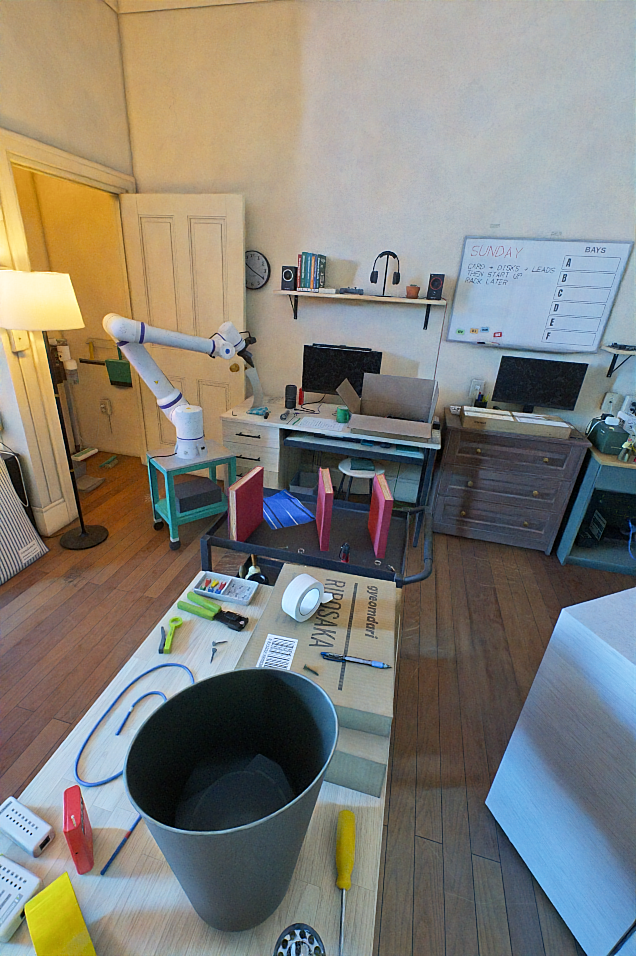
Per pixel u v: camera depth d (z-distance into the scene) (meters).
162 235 2.901
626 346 2.581
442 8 2.243
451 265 2.694
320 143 2.615
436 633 2.120
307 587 0.885
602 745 0.999
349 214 2.726
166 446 3.581
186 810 0.627
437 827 1.357
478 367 2.890
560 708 1.098
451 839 1.329
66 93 2.358
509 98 2.316
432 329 2.869
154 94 2.737
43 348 2.453
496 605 2.333
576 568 2.691
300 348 3.147
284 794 0.666
